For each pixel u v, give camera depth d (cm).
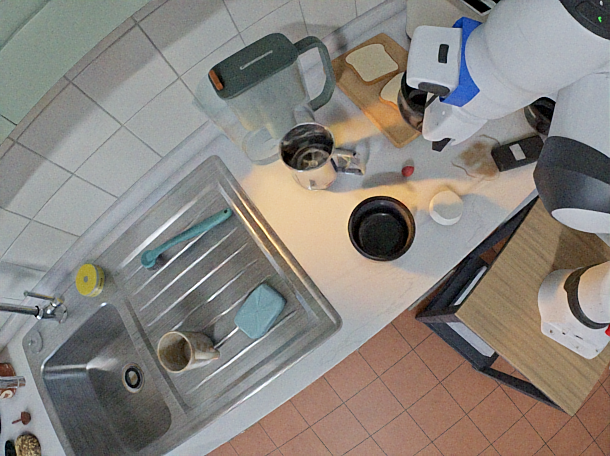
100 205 70.4
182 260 71.6
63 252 71.8
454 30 27.5
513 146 62.9
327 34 75.2
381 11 76.6
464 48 25.9
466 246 61.5
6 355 74.1
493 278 67.1
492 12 20.8
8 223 53.8
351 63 73.8
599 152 18.2
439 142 41.5
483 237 61.4
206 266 70.1
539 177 23.1
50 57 18.8
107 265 74.4
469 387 131.9
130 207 76.0
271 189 71.9
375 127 71.7
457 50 27.4
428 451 127.0
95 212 70.8
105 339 83.6
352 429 135.7
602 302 43.0
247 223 70.4
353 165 70.1
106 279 73.4
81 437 68.1
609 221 19.1
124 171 68.4
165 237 74.0
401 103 50.6
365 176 69.0
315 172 59.8
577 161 19.2
